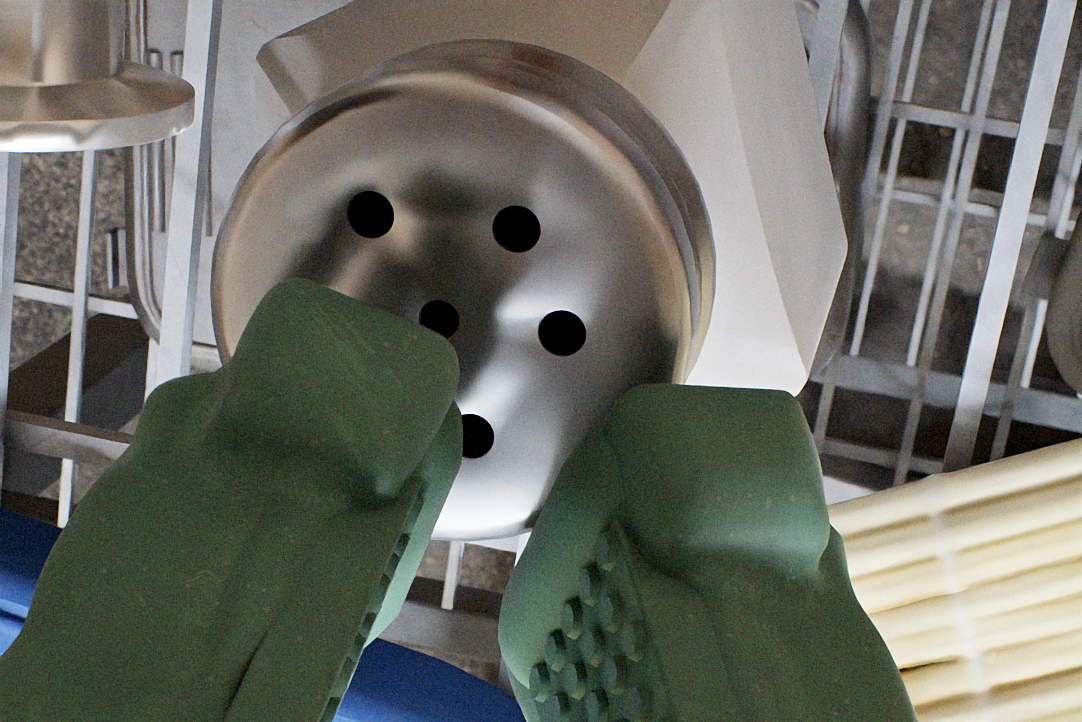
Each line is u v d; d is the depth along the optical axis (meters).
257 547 0.156
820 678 0.165
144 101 0.225
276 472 0.160
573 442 0.183
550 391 0.182
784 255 0.217
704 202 0.192
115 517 0.156
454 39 0.200
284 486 0.160
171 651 0.151
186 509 0.158
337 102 0.178
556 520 0.173
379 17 0.208
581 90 0.184
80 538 0.155
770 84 0.228
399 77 0.177
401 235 0.180
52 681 0.146
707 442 0.165
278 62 0.215
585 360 0.181
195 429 0.164
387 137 0.178
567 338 0.265
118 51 0.229
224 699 0.148
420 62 0.181
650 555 0.165
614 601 0.166
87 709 0.145
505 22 0.200
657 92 0.198
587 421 0.182
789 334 0.212
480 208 0.178
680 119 0.199
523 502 0.186
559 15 0.200
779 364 0.214
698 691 0.159
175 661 0.151
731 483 0.164
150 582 0.153
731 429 0.166
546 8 0.200
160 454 0.162
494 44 0.190
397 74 0.178
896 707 0.165
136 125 0.222
